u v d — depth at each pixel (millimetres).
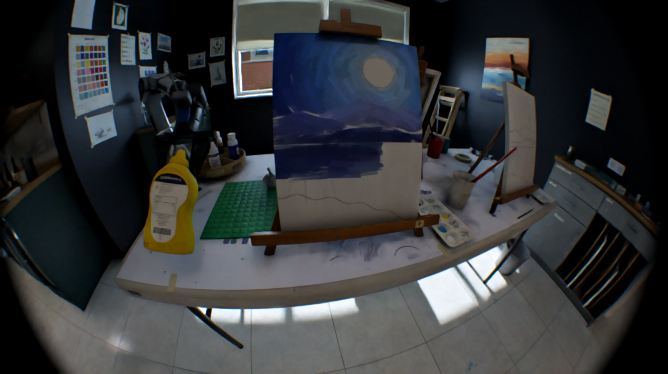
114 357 302
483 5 1281
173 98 282
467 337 668
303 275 360
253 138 2507
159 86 377
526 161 518
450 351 624
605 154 490
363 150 367
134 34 854
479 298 873
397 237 462
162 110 466
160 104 459
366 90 346
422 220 401
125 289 247
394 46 336
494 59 1454
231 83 2086
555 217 838
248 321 808
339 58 325
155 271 302
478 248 412
